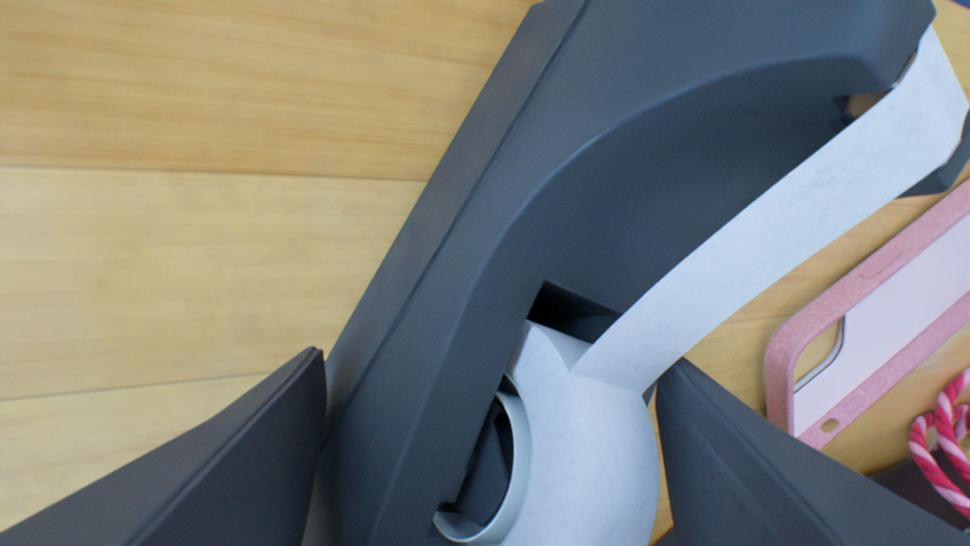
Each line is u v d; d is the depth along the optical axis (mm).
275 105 92
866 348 220
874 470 299
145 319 97
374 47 95
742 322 179
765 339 190
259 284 104
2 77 75
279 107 92
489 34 103
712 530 76
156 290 96
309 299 110
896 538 51
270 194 98
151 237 92
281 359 113
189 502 58
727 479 72
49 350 92
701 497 80
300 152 97
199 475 61
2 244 83
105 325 95
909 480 283
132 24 79
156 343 100
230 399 111
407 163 106
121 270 92
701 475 80
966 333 275
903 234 194
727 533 72
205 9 82
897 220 196
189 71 84
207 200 94
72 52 77
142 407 104
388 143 103
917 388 276
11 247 84
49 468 101
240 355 108
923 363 265
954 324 239
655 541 219
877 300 207
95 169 84
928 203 201
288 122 94
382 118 101
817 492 58
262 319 107
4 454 96
